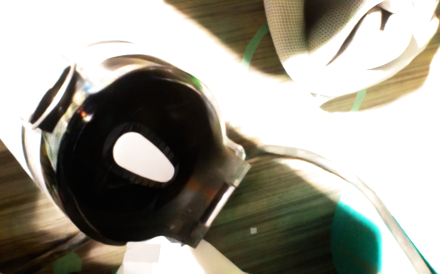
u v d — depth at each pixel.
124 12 0.597
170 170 0.356
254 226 0.687
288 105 0.672
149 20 0.606
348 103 0.696
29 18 0.453
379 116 0.713
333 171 0.676
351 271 0.699
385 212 0.640
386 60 0.634
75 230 0.622
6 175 0.589
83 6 0.583
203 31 0.626
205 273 0.591
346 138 0.704
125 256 0.235
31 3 0.488
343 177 0.671
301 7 0.622
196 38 0.625
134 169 0.346
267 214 0.689
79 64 0.360
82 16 0.454
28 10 0.470
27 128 0.350
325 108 0.688
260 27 0.645
